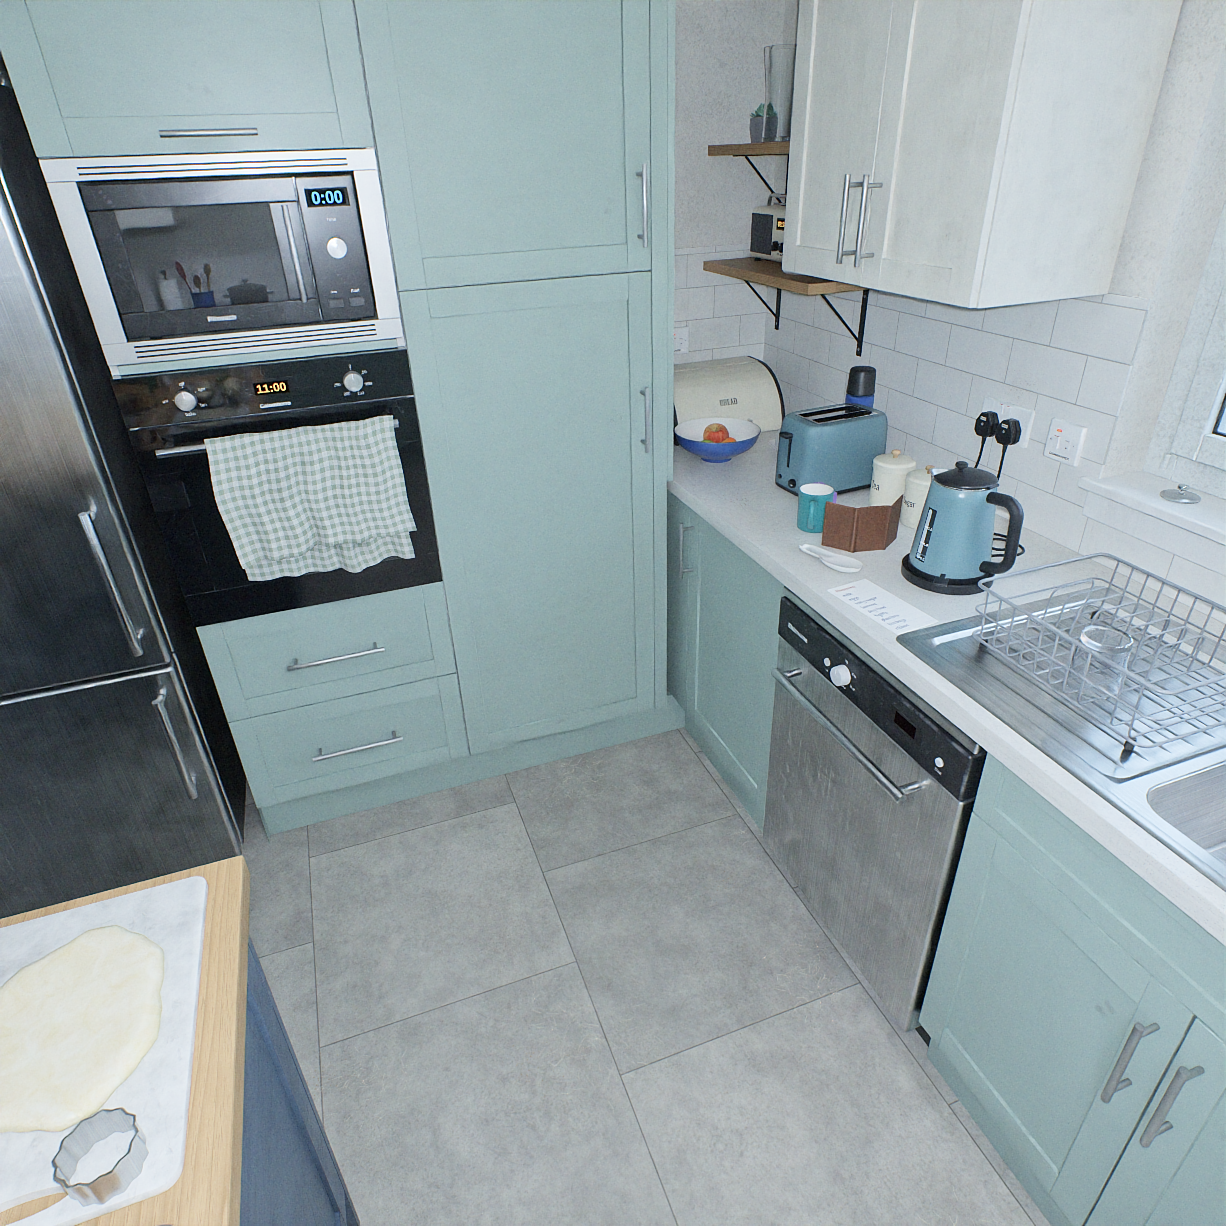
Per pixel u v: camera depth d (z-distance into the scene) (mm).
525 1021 1825
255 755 2159
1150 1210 1156
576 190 1797
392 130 1619
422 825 2372
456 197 1721
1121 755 1184
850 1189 1510
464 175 1707
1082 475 1703
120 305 1593
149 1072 800
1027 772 1184
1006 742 1213
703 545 2183
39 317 1511
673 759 2593
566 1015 1834
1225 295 1460
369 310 1753
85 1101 759
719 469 2284
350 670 2149
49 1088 770
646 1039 1778
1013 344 1803
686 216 2510
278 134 1558
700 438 2418
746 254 2625
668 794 2453
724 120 2418
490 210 1755
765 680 1976
